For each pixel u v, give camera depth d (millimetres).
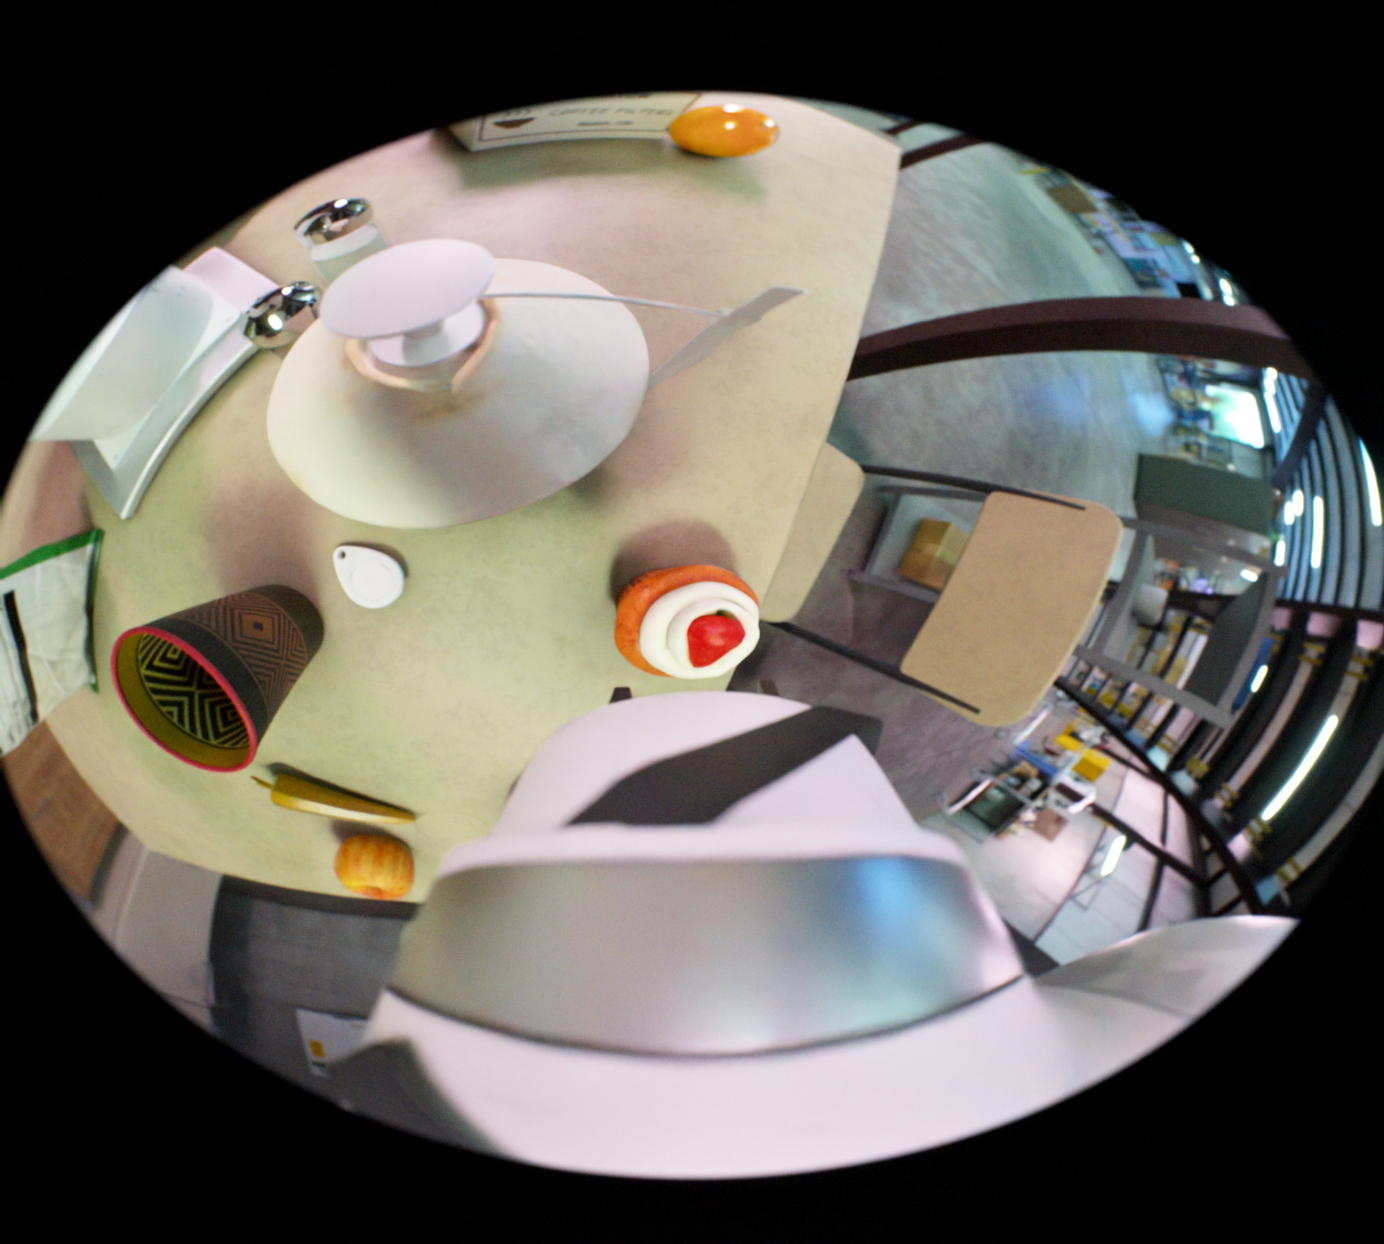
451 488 79
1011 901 2258
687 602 168
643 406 168
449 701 209
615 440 94
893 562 1178
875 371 660
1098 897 2037
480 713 221
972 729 2659
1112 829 3572
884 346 541
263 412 84
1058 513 336
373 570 150
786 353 172
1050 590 349
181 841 122
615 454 177
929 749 2422
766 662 1313
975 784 4124
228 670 71
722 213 87
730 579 182
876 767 64
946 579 1154
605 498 188
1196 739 794
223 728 90
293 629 122
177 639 53
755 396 183
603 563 206
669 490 198
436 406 54
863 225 102
